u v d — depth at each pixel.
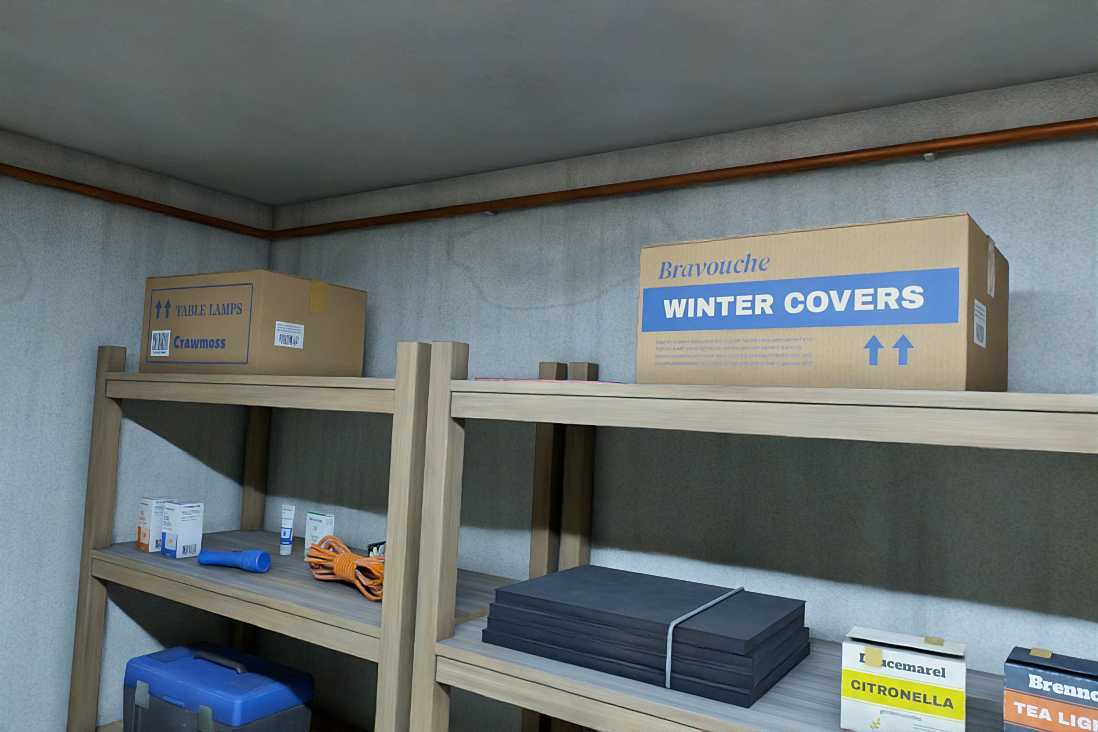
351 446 1.986
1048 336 1.176
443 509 1.207
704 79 1.259
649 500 1.517
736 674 0.998
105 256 1.851
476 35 1.148
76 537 1.801
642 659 1.064
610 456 1.572
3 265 1.675
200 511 1.754
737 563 1.412
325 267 2.093
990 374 0.979
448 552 1.217
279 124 1.560
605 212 1.622
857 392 0.883
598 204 1.633
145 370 1.775
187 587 1.561
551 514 1.590
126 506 1.896
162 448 1.970
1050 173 1.190
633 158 1.595
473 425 1.772
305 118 1.520
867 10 1.027
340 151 1.710
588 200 1.648
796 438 1.371
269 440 2.167
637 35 1.125
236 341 1.621
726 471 1.436
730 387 0.966
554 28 1.116
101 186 1.842
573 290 1.651
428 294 1.880
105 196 1.813
